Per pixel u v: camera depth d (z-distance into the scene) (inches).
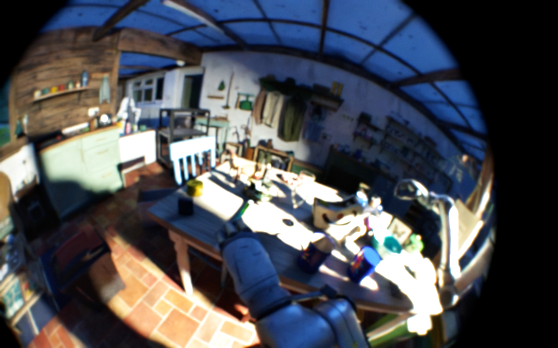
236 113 115.58
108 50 37.64
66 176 39.96
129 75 120.25
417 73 21.02
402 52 18.21
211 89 112.63
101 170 57.08
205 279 43.52
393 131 64.98
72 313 19.57
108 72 46.64
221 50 90.38
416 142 60.91
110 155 59.49
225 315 34.89
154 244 50.30
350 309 5.67
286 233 22.10
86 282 21.09
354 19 18.90
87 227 26.00
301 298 7.47
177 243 25.29
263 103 102.31
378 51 29.93
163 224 20.78
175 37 66.24
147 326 27.19
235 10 36.01
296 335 4.88
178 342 26.06
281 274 16.05
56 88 23.67
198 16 36.66
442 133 40.77
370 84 62.94
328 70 72.58
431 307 7.74
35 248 26.01
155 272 41.45
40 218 32.30
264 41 70.72
